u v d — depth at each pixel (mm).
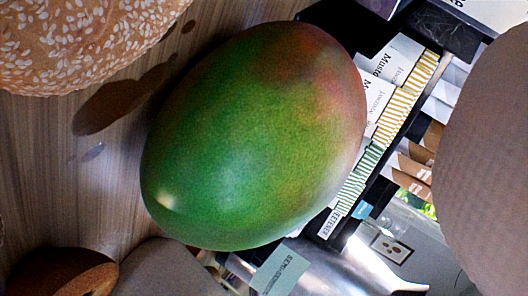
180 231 164
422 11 391
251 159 165
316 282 445
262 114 172
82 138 161
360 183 371
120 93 170
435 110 407
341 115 195
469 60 347
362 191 418
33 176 142
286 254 456
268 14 265
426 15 388
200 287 259
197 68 192
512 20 287
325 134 186
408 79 326
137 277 243
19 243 148
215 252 479
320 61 196
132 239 252
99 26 106
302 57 192
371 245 4704
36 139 136
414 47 346
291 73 185
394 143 389
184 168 156
